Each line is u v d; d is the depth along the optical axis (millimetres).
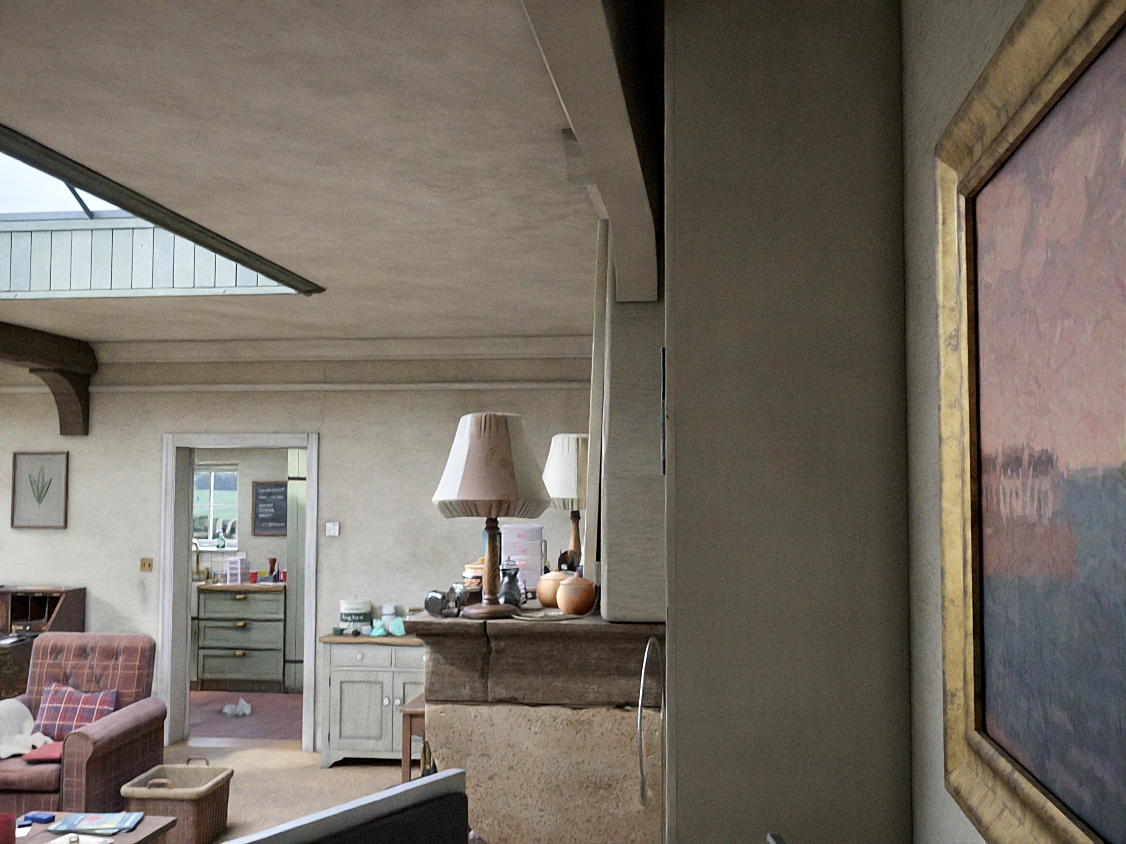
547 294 6068
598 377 3377
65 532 8183
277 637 10069
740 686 1704
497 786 3093
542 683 3083
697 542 1725
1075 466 845
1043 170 923
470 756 3104
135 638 6297
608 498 3037
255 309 6611
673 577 1726
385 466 7910
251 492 10734
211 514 10981
